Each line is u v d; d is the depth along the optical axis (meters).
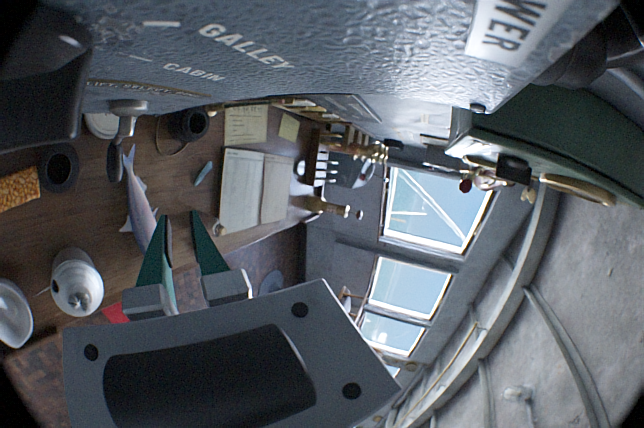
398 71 0.061
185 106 0.142
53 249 0.138
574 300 0.569
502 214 1.496
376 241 2.421
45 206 0.122
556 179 0.185
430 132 0.767
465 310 2.206
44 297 0.109
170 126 0.307
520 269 1.119
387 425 2.652
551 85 0.122
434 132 0.745
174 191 0.361
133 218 0.271
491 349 1.263
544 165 0.166
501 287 1.553
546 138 0.141
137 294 0.058
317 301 0.079
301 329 0.068
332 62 0.062
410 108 0.496
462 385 1.407
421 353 2.701
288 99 0.502
